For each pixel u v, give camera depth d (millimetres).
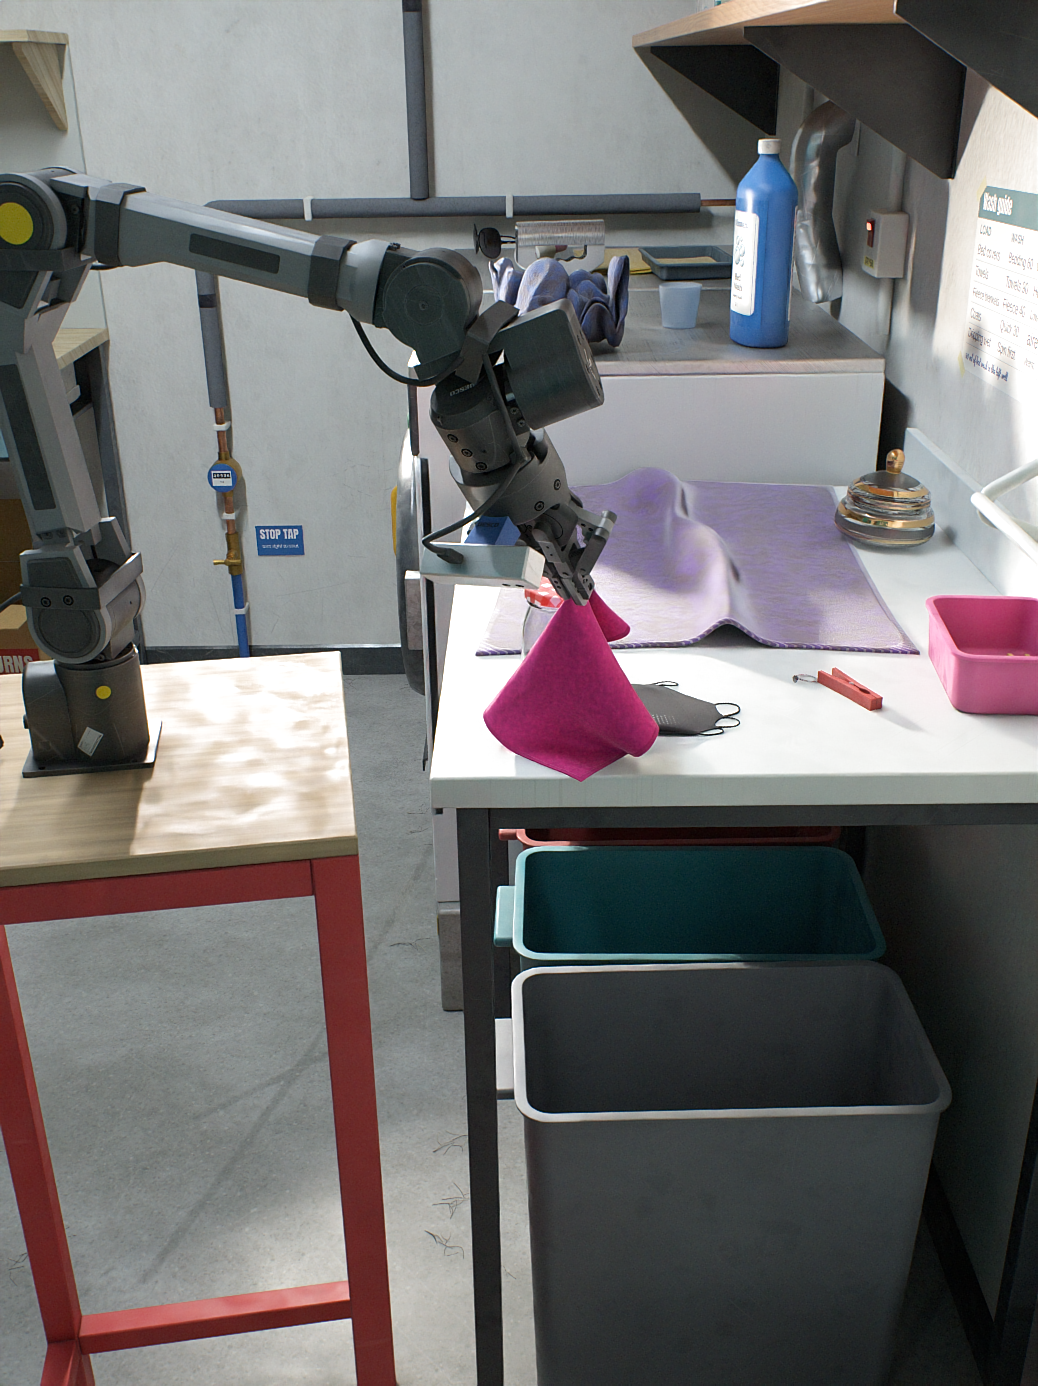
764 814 1154
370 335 3207
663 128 3016
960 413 1680
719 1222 1395
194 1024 2254
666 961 1561
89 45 2957
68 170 945
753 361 1852
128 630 1070
